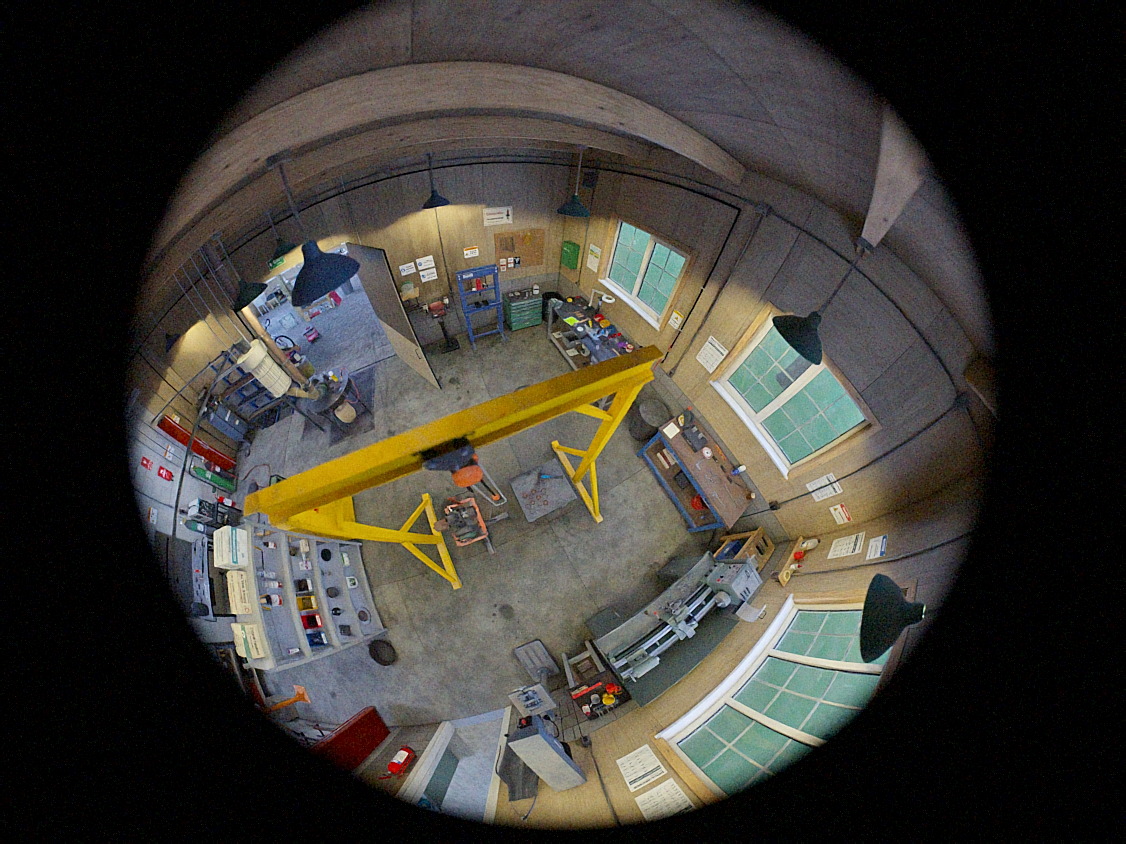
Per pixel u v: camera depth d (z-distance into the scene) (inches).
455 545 91.04
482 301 155.11
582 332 137.34
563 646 66.80
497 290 149.60
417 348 113.10
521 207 122.51
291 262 65.58
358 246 73.18
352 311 193.95
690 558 81.62
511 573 86.92
